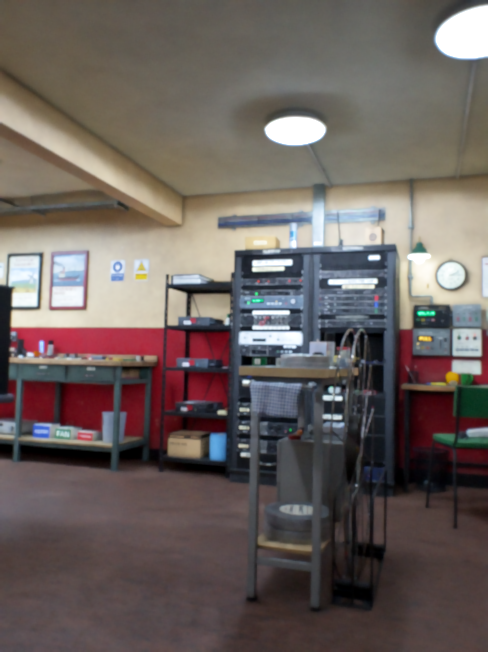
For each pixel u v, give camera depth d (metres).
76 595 2.120
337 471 2.491
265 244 4.293
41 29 2.571
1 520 3.063
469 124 3.461
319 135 3.483
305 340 4.093
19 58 2.826
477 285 4.310
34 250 5.585
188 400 4.972
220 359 4.768
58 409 5.290
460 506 3.627
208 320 4.516
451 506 3.621
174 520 3.146
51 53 2.772
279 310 4.164
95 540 2.766
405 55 2.710
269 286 4.201
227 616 1.977
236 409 4.217
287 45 2.650
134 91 3.144
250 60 2.790
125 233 5.283
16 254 5.621
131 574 2.341
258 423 2.152
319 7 2.362
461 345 4.249
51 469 4.489
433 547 2.790
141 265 5.204
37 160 4.287
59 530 2.912
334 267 4.061
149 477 4.278
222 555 2.598
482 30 2.330
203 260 5.021
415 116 3.369
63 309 5.434
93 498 3.594
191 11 2.411
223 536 2.881
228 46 2.671
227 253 4.955
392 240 4.528
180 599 2.108
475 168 4.221
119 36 2.611
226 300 4.928
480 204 4.343
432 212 4.448
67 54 2.778
